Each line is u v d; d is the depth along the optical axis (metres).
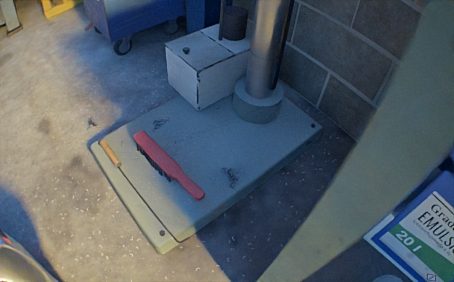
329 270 0.594
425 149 0.136
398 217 0.517
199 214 0.784
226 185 0.845
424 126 0.131
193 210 0.790
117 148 0.900
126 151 0.895
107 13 1.066
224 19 0.935
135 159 0.879
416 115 0.132
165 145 0.918
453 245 0.416
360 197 0.200
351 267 0.597
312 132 0.990
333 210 0.234
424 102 0.124
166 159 0.806
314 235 0.277
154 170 0.860
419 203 0.456
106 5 1.035
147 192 0.814
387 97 0.144
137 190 0.814
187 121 0.986
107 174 0.845
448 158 0.577
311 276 0.585
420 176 0.146
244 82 0.997
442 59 0.104
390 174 0.166
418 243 0.496
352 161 0.190
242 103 0.952
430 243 0.467
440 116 0.119
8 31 1.505
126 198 0.796
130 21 1.177
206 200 0.812
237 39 0.982
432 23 0.099
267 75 0.872
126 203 0.792
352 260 0.608
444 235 0.429
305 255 0.314
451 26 0.091
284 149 0.938
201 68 0.878
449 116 0.114
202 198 0.750
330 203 0.233
